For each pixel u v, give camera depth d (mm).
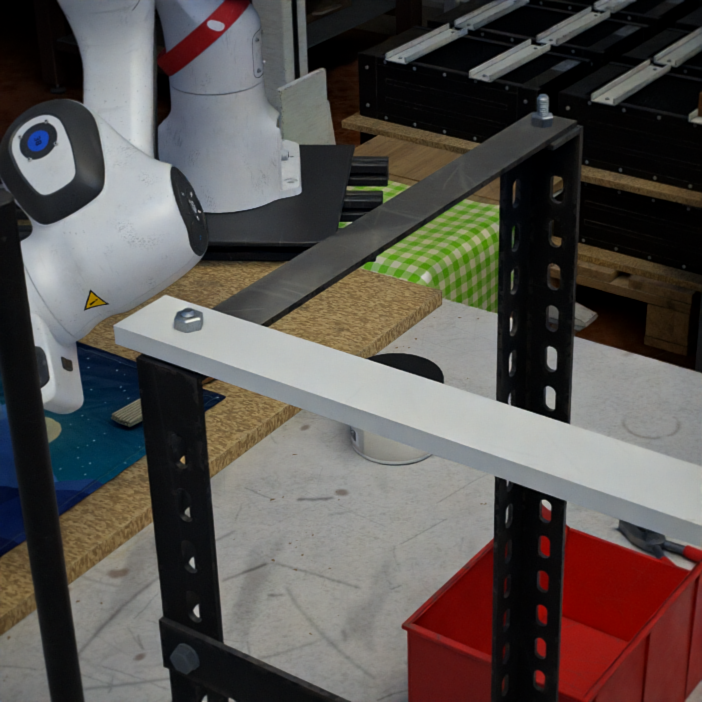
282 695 650
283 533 1440
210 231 1871
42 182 1234
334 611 1342
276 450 1560
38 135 1250
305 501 1483
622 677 1103
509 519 939
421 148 3412
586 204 3494
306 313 1766
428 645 1123
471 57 3654
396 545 1420
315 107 3273
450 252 2962
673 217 3379
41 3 4791
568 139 807
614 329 3534
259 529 1446
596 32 3783
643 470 523
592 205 3486
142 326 619
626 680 1112
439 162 3343
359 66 3693
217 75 1849
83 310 1238
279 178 1938
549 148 798
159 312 628
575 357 1702
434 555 1405
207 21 1820
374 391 571
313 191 1963
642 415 1597
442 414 557
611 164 3415
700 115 2672
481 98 3530
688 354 3429
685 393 1631
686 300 3365
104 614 1346
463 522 1447
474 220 3075
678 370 1672
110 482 1486
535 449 536
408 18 5008
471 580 1188
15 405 953
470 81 3527
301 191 1964
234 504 1482
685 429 1572
